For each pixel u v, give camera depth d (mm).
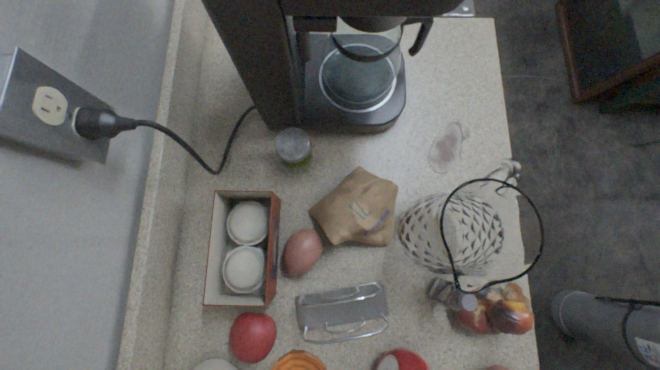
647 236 1391
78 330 339
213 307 476
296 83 387
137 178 440
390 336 465
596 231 1396
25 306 278
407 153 534
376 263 491
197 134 543
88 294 352
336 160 531
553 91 1562
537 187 1445
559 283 1344
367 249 496
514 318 399
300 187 520
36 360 290
